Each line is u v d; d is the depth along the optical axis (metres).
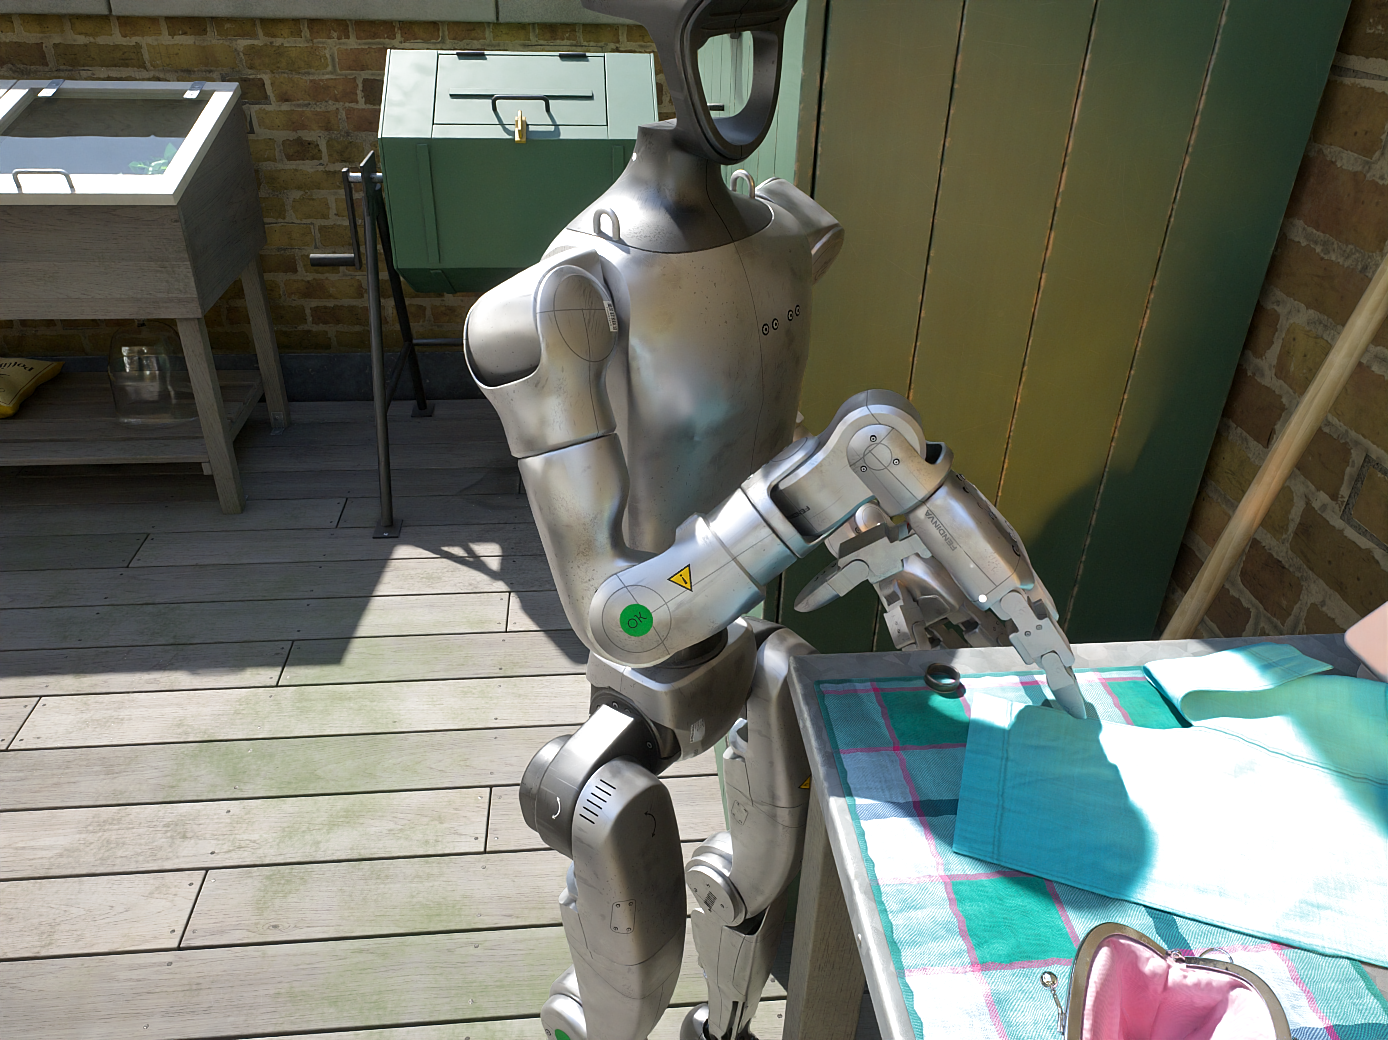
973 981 0.522
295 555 2.386
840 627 1.260
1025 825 0.608
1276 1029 0.437
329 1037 1.396
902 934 0.545
